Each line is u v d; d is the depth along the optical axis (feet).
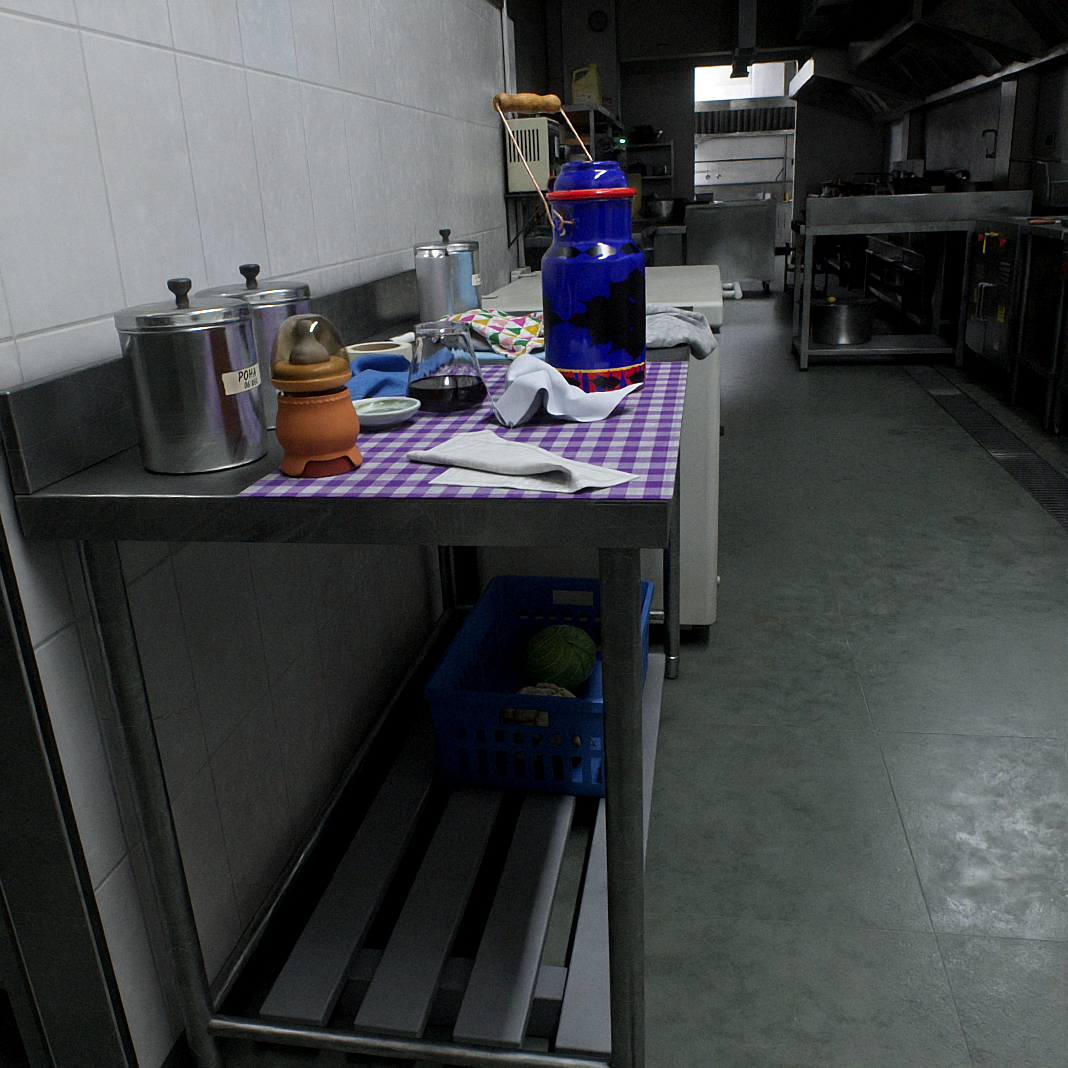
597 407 3.577
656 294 7.585
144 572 3.806
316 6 5.370
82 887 3.460
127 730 3.376
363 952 4.615
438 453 3.078
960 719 6.763
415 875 5.501
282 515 2.884
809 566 9.570
